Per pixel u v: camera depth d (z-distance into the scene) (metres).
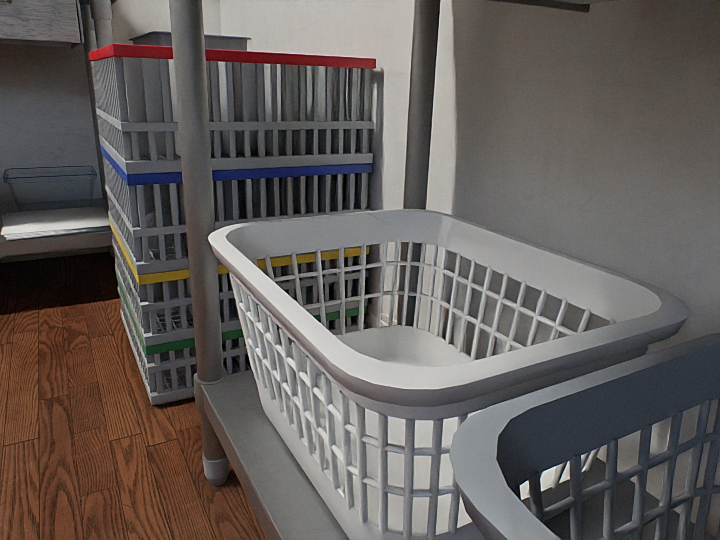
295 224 0.821
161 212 1.018
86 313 1.572
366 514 0.511
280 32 1.596
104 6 1.407
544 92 0.790
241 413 0.778
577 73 0.737
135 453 0.998
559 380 0.484
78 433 1.048
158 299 1.171
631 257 0.703
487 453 0.313
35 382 1.215
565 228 0.789
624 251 0.711
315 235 0.840
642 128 0.667
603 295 0.633
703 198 0.615
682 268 0.647
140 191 0.990
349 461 0.500
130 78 0.928
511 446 0.349
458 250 0.851
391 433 0.738
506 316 0.922
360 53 1.220
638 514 0.443
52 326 1.485
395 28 1.091
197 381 0.853
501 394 0.450
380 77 1.162
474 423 0.340
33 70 1.848
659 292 0.573
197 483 0.929
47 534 0.816
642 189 0.678
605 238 0.733
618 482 0.420
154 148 0.979
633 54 0.665
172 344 1.104
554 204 0.801
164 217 1.126
